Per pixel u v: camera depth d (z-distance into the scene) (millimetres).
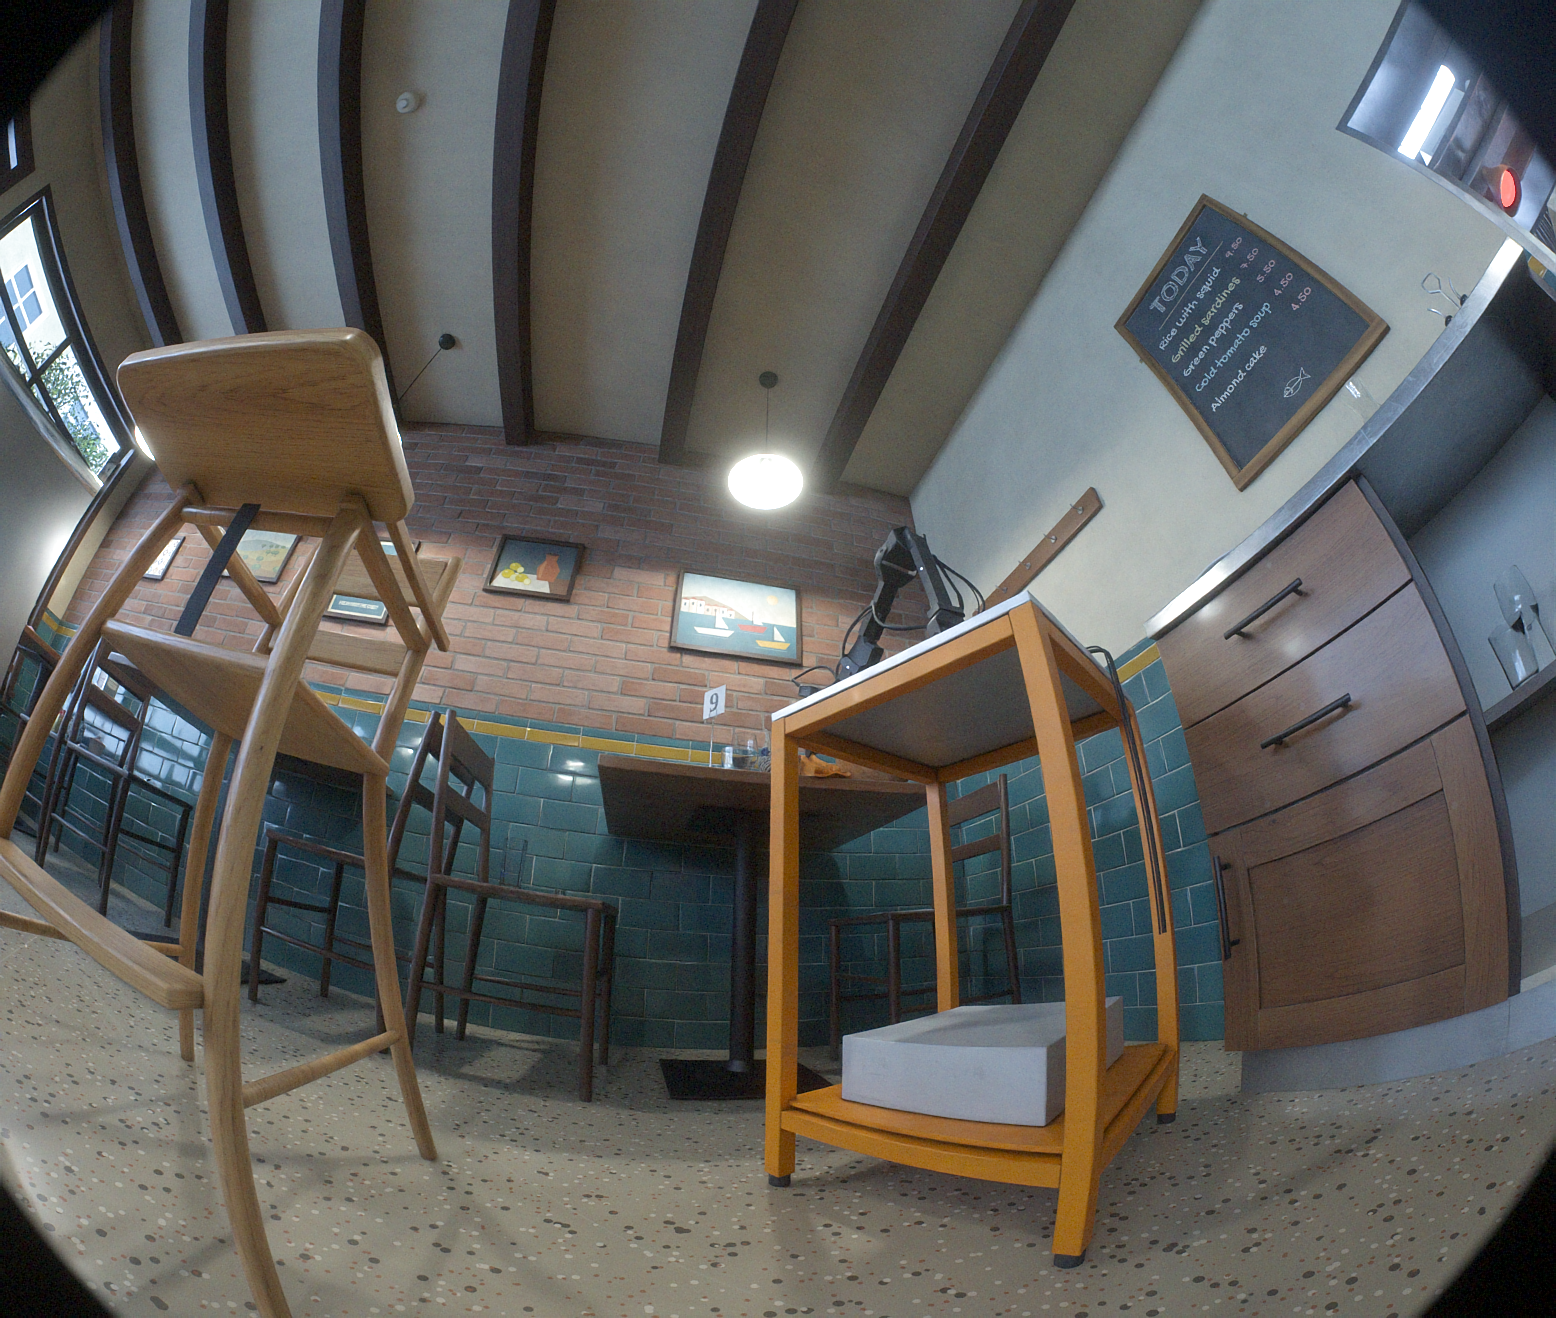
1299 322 676
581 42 917
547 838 1666
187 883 408
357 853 1432
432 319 1884
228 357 258
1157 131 906
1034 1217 340
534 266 1749
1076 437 1605
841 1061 1306
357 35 559
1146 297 1189
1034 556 1799
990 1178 342
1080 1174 282
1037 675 545
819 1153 641
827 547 2614
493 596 2037
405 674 641
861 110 1213
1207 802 683
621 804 1334
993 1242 310
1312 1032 351
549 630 2034
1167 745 1153
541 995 1409
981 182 1317
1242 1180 230
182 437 309
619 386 2350
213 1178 138
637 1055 1294
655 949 1583
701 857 1773
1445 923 214
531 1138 587
